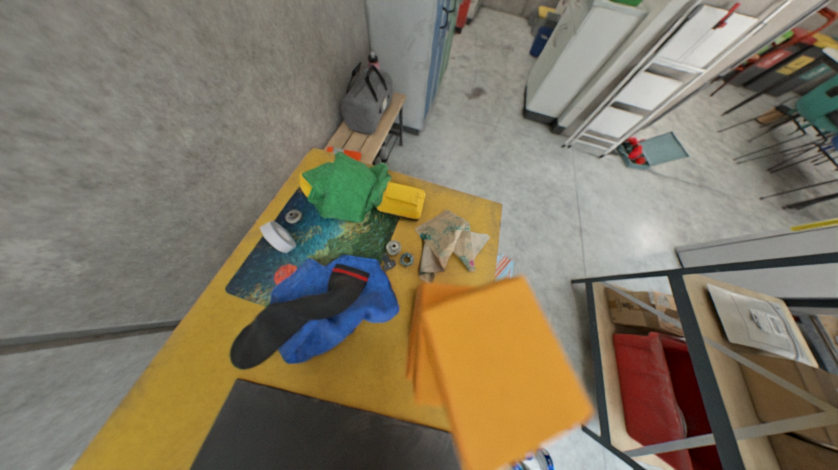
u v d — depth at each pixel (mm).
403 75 1344
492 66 2478
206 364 311
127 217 450
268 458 272
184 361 310
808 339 1365
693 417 908
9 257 333
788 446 569
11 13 282
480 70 2406
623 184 1824
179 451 269
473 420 118
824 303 737
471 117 2001
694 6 1092
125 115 406
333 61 959
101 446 264
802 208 1954
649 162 1913
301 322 316
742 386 657
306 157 504
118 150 410
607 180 1823
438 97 2083
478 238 454
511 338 138
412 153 1704
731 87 2978
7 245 328
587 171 1846
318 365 326
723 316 732
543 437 117
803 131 1851
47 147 336
